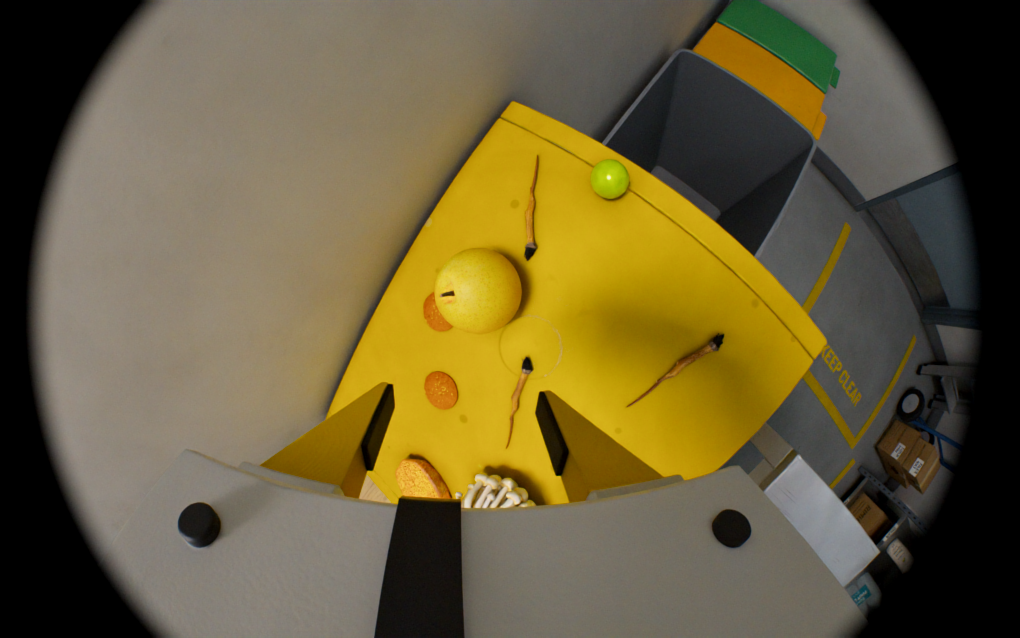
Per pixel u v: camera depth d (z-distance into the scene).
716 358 0.223
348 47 0.128
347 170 0.210
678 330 0.237
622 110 0.534
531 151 0.279
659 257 0.240
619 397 0.260
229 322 0.194
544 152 0.274
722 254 0.216
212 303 0.168
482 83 0.243
